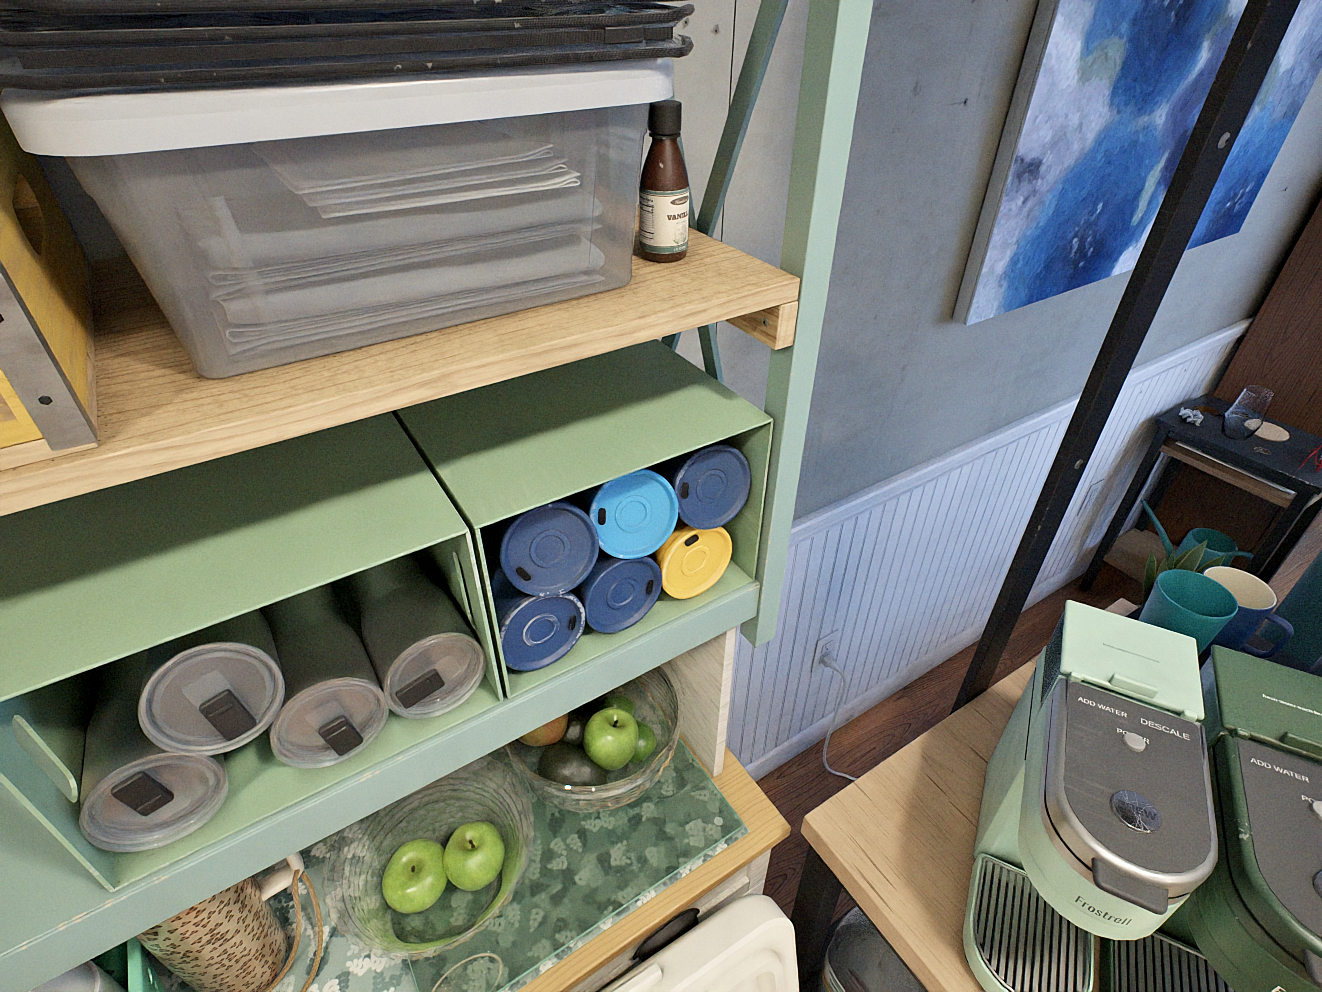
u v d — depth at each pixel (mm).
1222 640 952
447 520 516
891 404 1340
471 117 691
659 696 1082
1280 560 2113
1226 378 2175
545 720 663
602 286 532
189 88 570
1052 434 1788
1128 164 1291
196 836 531
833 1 446
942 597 1946
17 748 443
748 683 1589
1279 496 1881
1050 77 1059
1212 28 1216
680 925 918
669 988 780
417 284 457
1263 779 589
